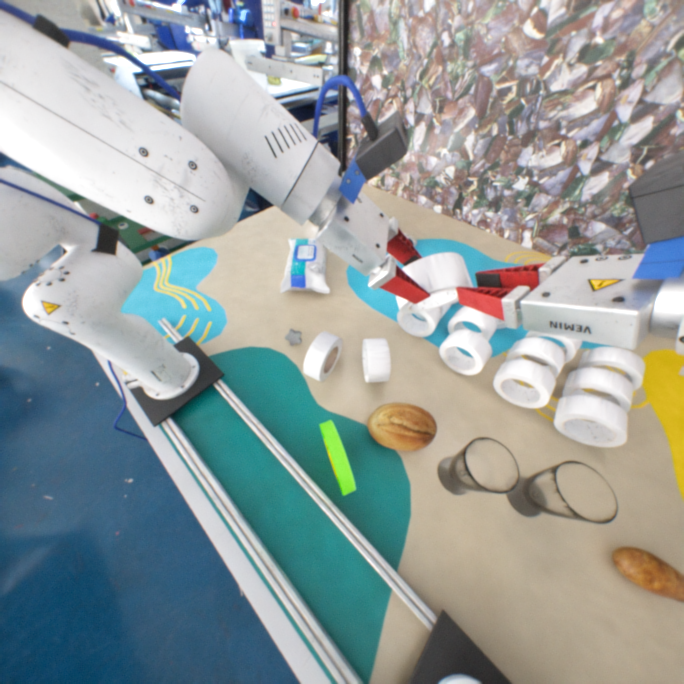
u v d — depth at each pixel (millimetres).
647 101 608
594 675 362
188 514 1205
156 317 753
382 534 455
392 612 398
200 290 822
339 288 830
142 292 815
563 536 455
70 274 360
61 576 1076
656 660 371
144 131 156
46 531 1165
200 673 925
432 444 546
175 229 186
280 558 435
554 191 818
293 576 422
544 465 523
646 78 591
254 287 831
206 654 951
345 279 856
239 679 917
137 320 452
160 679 916
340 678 347
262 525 462
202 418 577
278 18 1398
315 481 504
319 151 232
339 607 401
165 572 1085
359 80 1006
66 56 141
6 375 1632
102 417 1475
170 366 538
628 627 390
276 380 634
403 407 514
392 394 613
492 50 724
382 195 1208
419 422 497
